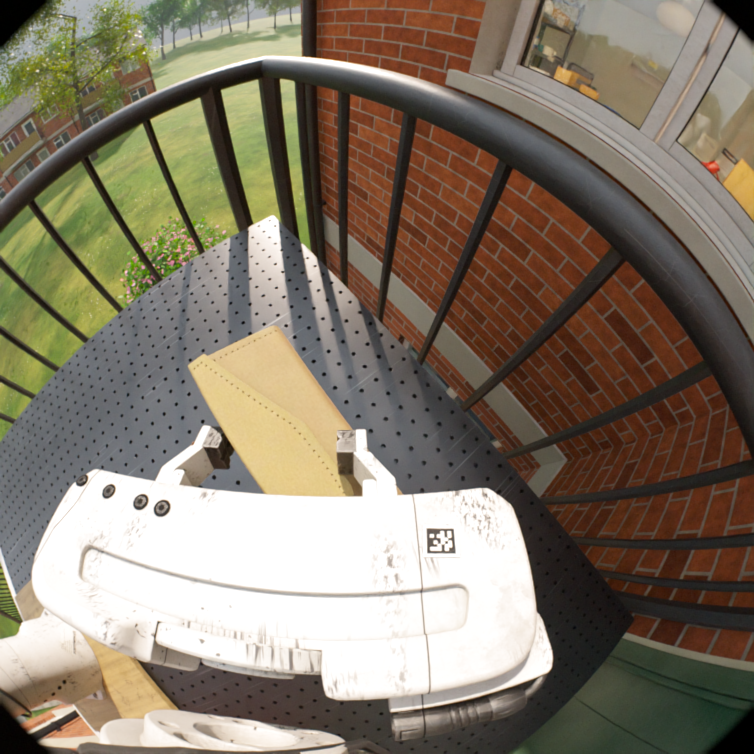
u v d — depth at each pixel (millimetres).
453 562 83
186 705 177
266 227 512
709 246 351
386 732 200
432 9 427
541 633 67
